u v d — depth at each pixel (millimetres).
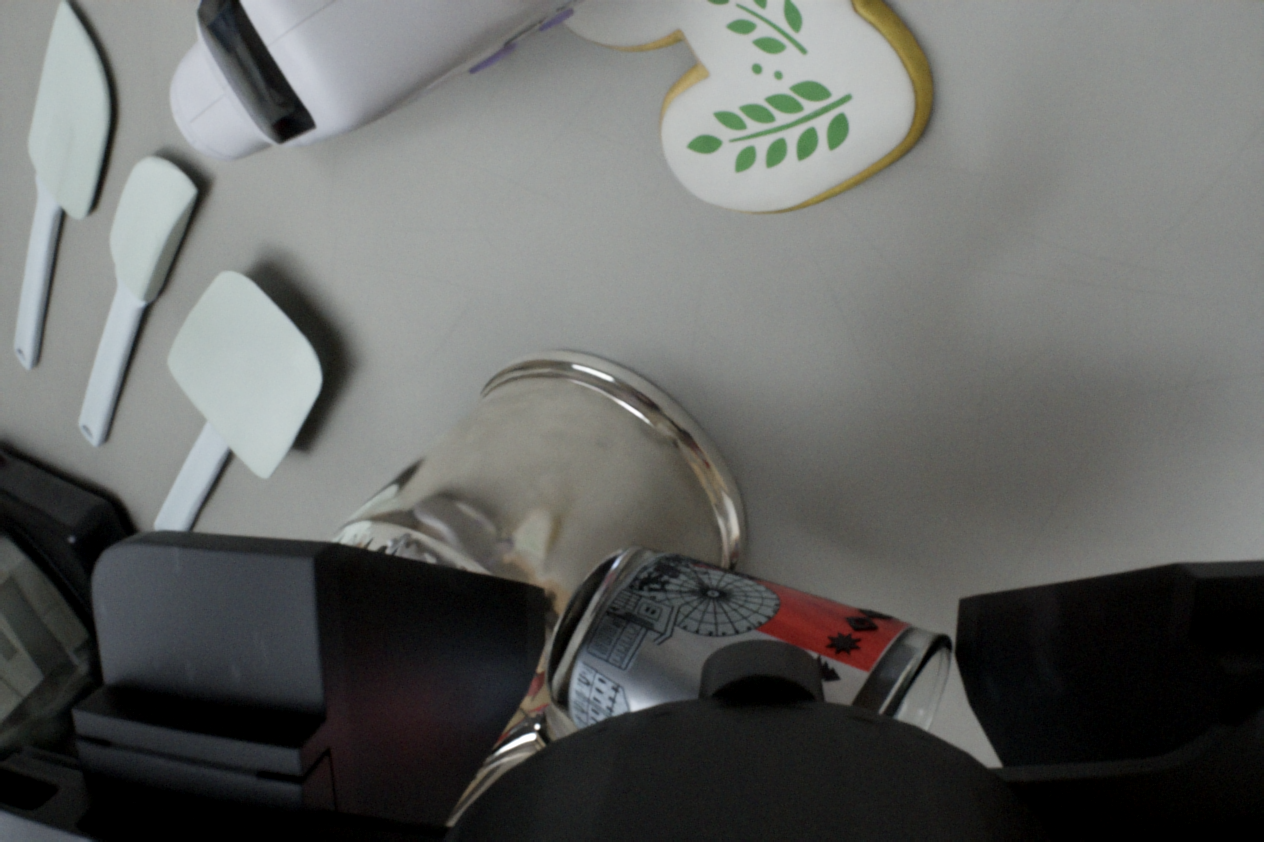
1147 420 202
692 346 255
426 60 137
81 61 308
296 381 327
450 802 135
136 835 94
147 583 102
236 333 333
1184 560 216
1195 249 177
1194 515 208
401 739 121
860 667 153
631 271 251
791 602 168
